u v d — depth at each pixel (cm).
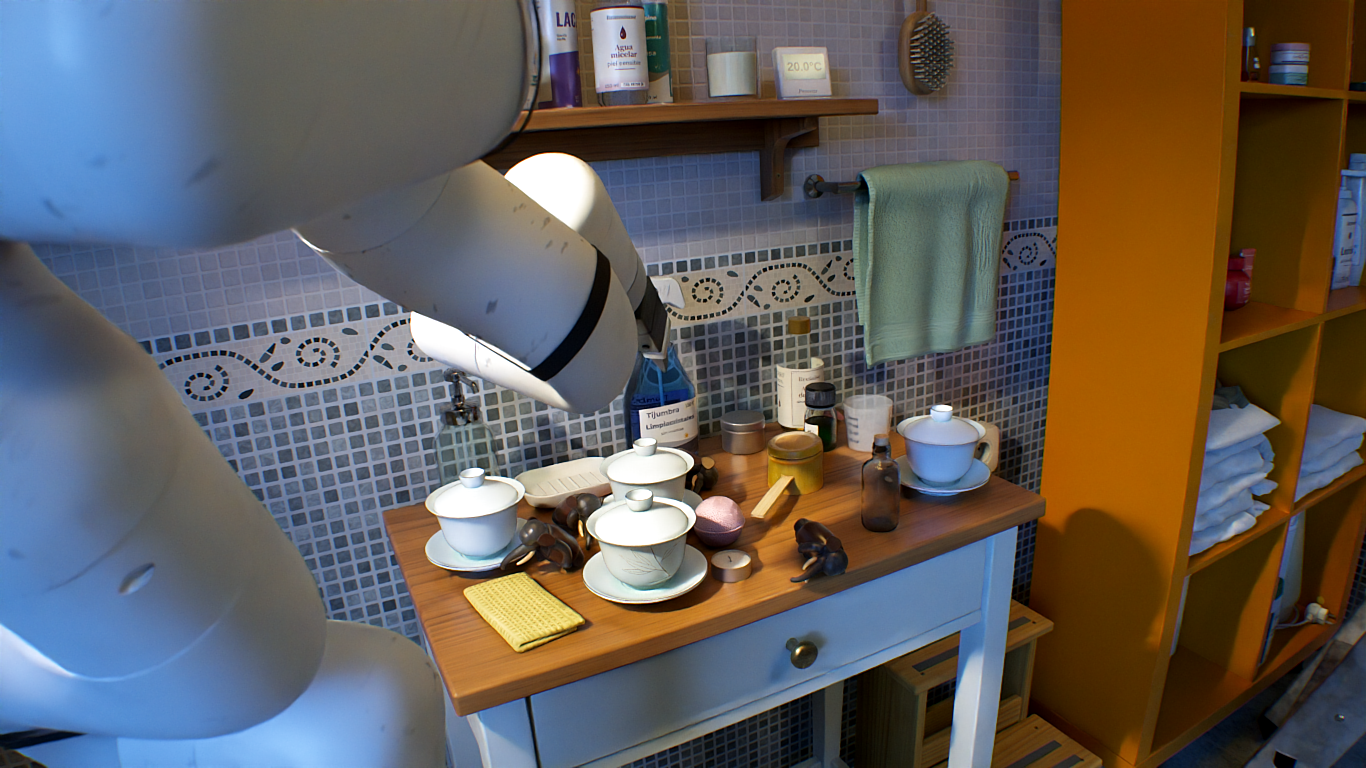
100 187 14.4
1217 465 127.5
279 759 31.8
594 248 44.6
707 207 110.6
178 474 22.4
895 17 116.8
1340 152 120.3
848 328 126.0
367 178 20.5
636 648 70.8
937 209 117.6
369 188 20.9
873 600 86.2
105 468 19.8
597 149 100.3
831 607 83.6
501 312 40.0
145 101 13.6
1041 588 147.9
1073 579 140.7
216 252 85.3
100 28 12.8
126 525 20.6
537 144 96.9
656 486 85.9
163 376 23.2
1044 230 140.7
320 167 18.1
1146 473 123.8
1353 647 103.1
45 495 18.6
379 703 33.3
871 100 101.0
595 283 43.5
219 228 16.4
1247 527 132.7
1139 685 130.4
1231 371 145.4
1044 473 143.1
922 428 93.2
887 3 115.6
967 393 141.0
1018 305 141.9
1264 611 145.7
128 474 20.4
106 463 19.8
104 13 12.8
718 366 117.3
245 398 90.2
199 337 86.5
